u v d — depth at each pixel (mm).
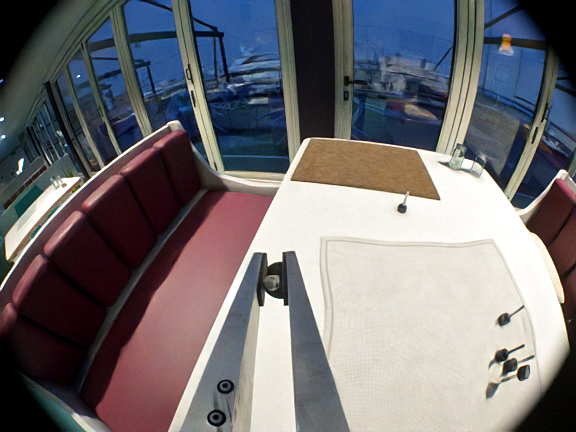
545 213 431
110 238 503
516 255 246
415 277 271
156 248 741
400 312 235
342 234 354
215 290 582
